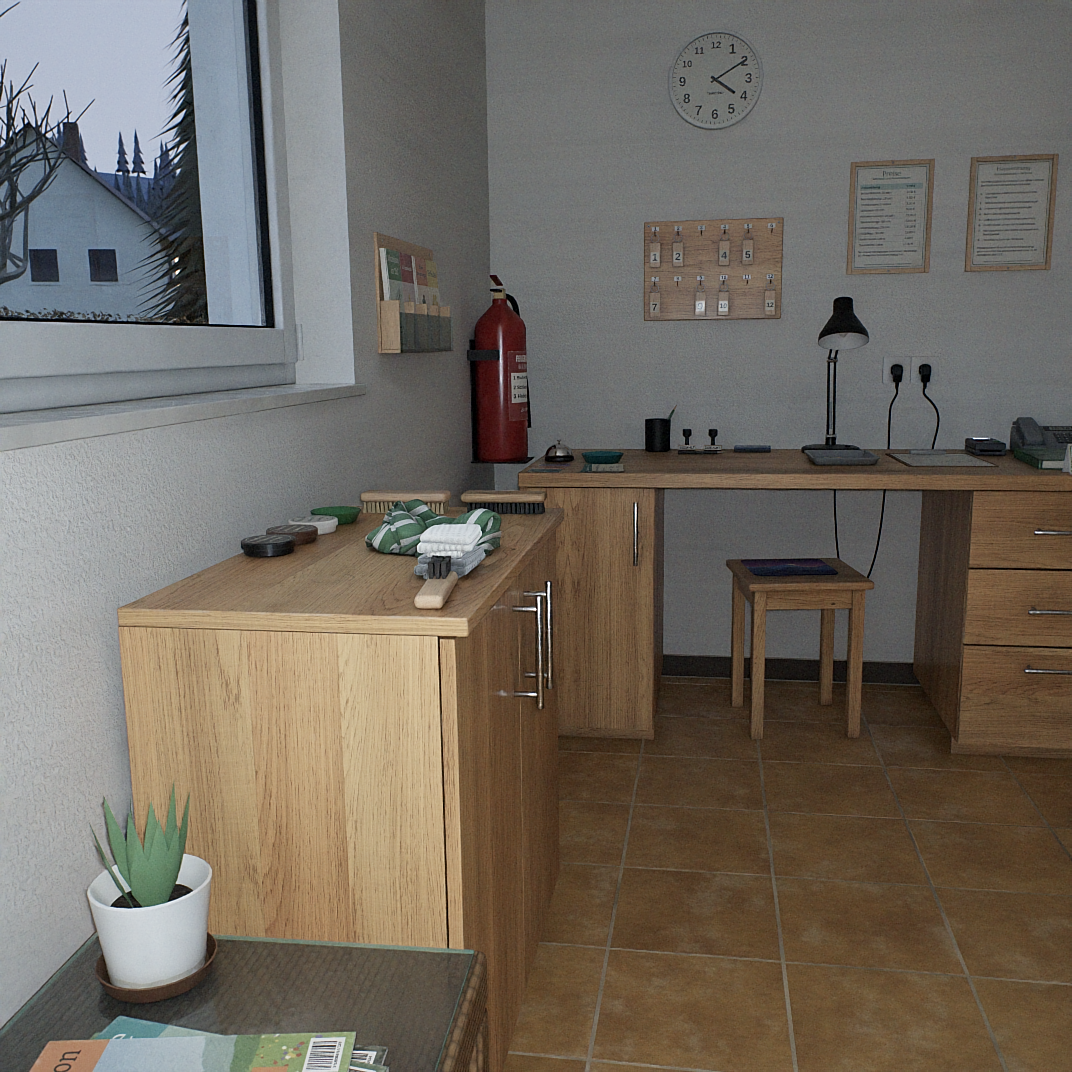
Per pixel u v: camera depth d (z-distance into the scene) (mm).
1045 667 2718
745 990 1833
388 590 1317
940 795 2602
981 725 2771
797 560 3163
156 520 1373
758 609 2912
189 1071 935
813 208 3221
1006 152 3108
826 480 2707
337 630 1206
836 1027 1731
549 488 2843
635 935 2008
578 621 2897
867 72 3130
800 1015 1763
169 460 1403
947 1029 1722
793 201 3227
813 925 2033
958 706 2791
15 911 1103
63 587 1177
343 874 1261
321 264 2097
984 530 2681
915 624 3375
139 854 1031
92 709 1236
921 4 3074
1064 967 1886
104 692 1260
